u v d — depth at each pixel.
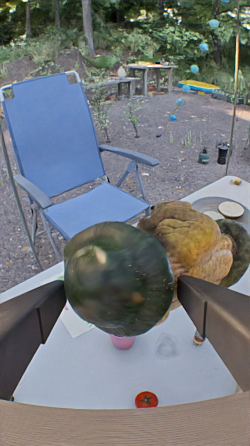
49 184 1.546
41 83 1.362
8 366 0.056
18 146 1.358
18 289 0.702
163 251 0.115
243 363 0.056
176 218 0.160
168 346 0.568
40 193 1.121
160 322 0.169
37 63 5.602
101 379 0.507
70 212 1.486
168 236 0.147
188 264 0.142
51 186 1.554
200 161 2.787
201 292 0.100
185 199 1.025
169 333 0.595
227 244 0.198
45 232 1.780
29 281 0.726
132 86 5.774
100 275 0.105
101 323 0.112
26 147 1.399
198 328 0.095
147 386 0.492
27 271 1.663
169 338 0.584
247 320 0.064
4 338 0.059
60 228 1.292
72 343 0.578
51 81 1.392
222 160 2.760
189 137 3.276
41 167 1.503
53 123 1.470
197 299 0.097
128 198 1.497
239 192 1.063
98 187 1.663
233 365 0.062
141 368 0.527
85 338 0.590
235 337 0.062
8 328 0.065
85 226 1.324
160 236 0.152
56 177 1.569
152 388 0.488
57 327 0.612
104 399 0.470
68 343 0.578
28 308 0.084
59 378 0.505
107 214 1.423
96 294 0.105
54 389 0.483
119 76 5.063
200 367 0.519
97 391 0.484
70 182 1.617
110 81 4.865
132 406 0.456
